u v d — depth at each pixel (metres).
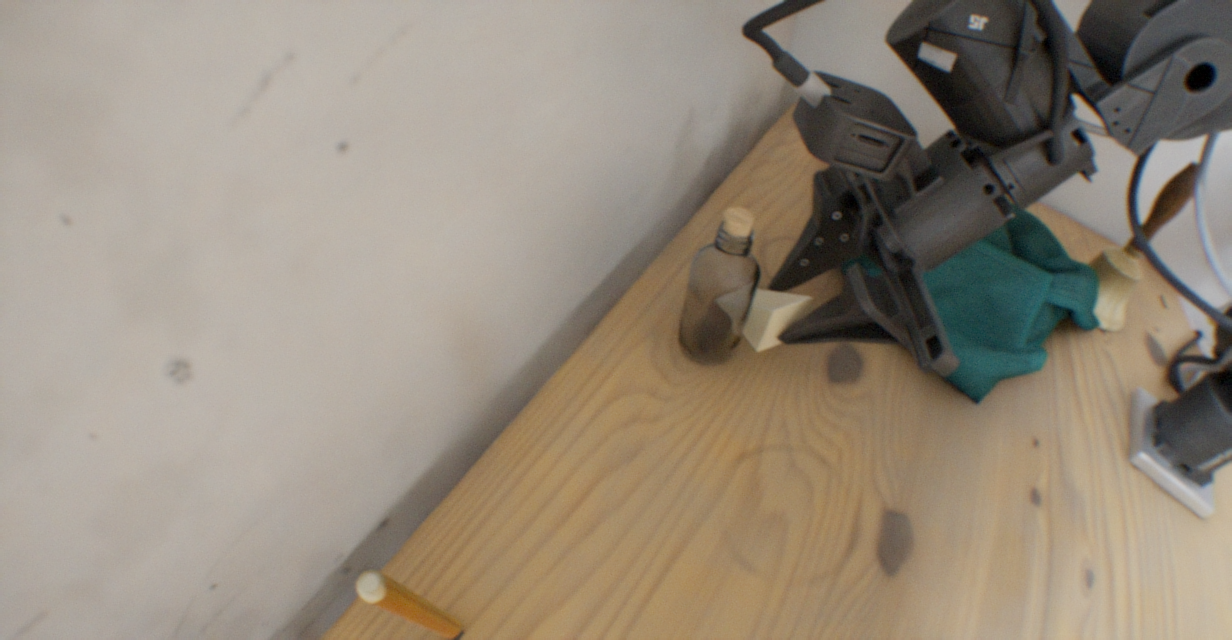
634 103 0.274
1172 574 0.171
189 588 0.141
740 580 0.211
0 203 0.061
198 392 0.124
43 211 0.070
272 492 0.165
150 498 0.118
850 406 0.271
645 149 0.315
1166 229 0.351
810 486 0.240
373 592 0.121
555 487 0.246
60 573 0.094
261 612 0.181
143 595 0.123
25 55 0.054
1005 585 0.191
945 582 0.198
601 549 0.224
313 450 0.178
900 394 0.275
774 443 0.258
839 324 0.265
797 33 0.519
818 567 0.211
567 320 0.331
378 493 0.228
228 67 0.093
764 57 0.456
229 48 0.091
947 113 0.182
